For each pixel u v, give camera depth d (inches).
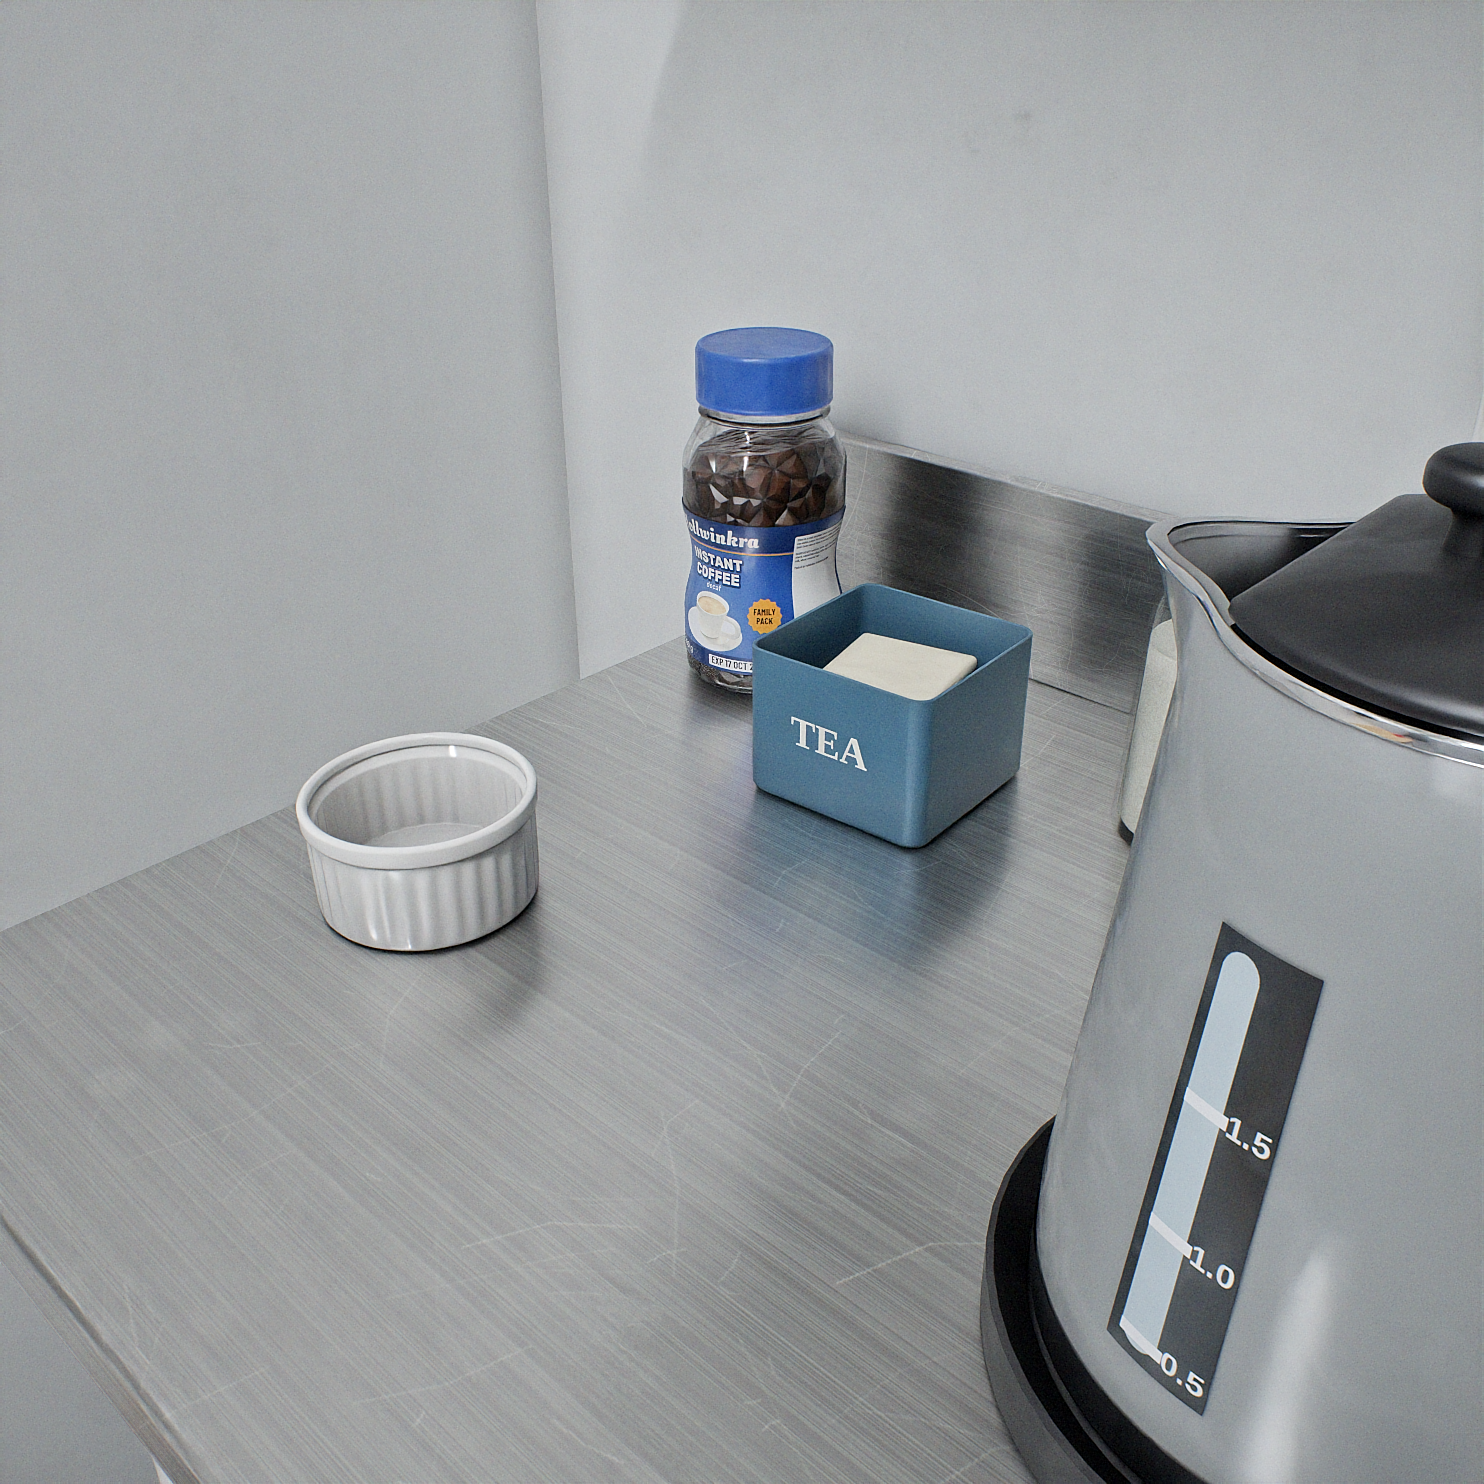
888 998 20.23
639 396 34.73
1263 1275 11.47
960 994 20.30
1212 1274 11.79
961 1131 17.96
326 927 21.76
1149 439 25.90
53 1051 19.34
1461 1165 10.35
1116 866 23.11
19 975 20.77
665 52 30.40
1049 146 25.23
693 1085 18.70
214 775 32.85
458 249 33.07
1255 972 10.88
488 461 35.68
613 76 31.65
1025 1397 13.70
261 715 33.25
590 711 27.87
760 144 29.55
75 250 26.97
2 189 25.73
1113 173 24.61
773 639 24.52
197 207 28.38
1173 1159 11.92
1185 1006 11.63
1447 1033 10.06
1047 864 23.16
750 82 29.17
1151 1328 12.45
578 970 20.82
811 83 28.17
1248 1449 12.02
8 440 27.20
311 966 20.93
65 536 28.58
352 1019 19.89
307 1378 14.90
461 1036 19.57
